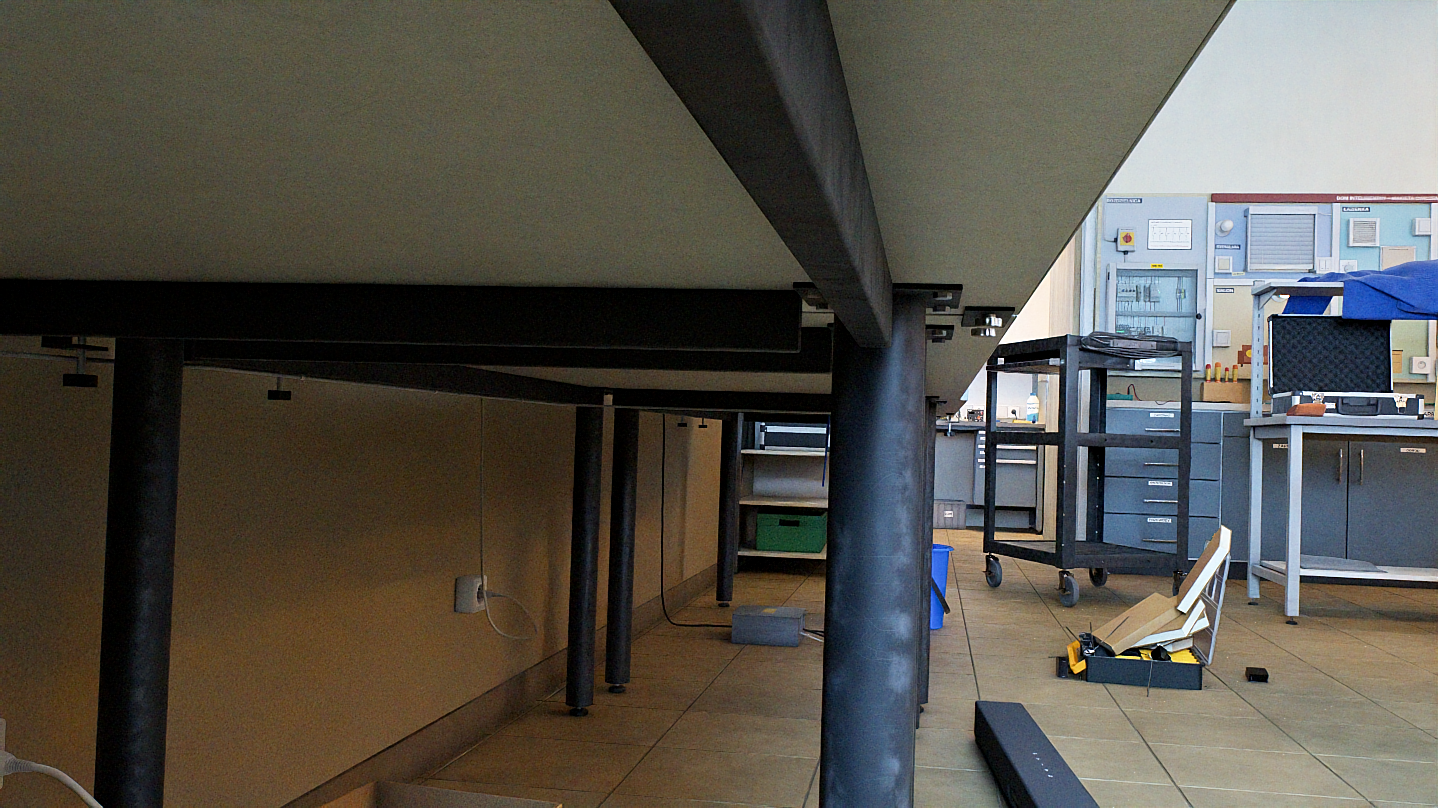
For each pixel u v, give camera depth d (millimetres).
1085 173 437
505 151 433
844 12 281
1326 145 6305
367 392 1947
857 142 385
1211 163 6392
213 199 546
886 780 772
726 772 2264
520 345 841
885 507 775
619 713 2712
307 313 862
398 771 2084
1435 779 2381
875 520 775
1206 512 6006
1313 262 6169
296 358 1144
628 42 308
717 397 2654
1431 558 5838
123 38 318
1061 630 4161
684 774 2241
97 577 1325
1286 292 4968
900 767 777
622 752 2381
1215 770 2394
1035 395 9188
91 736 1323
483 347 1116
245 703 1622
